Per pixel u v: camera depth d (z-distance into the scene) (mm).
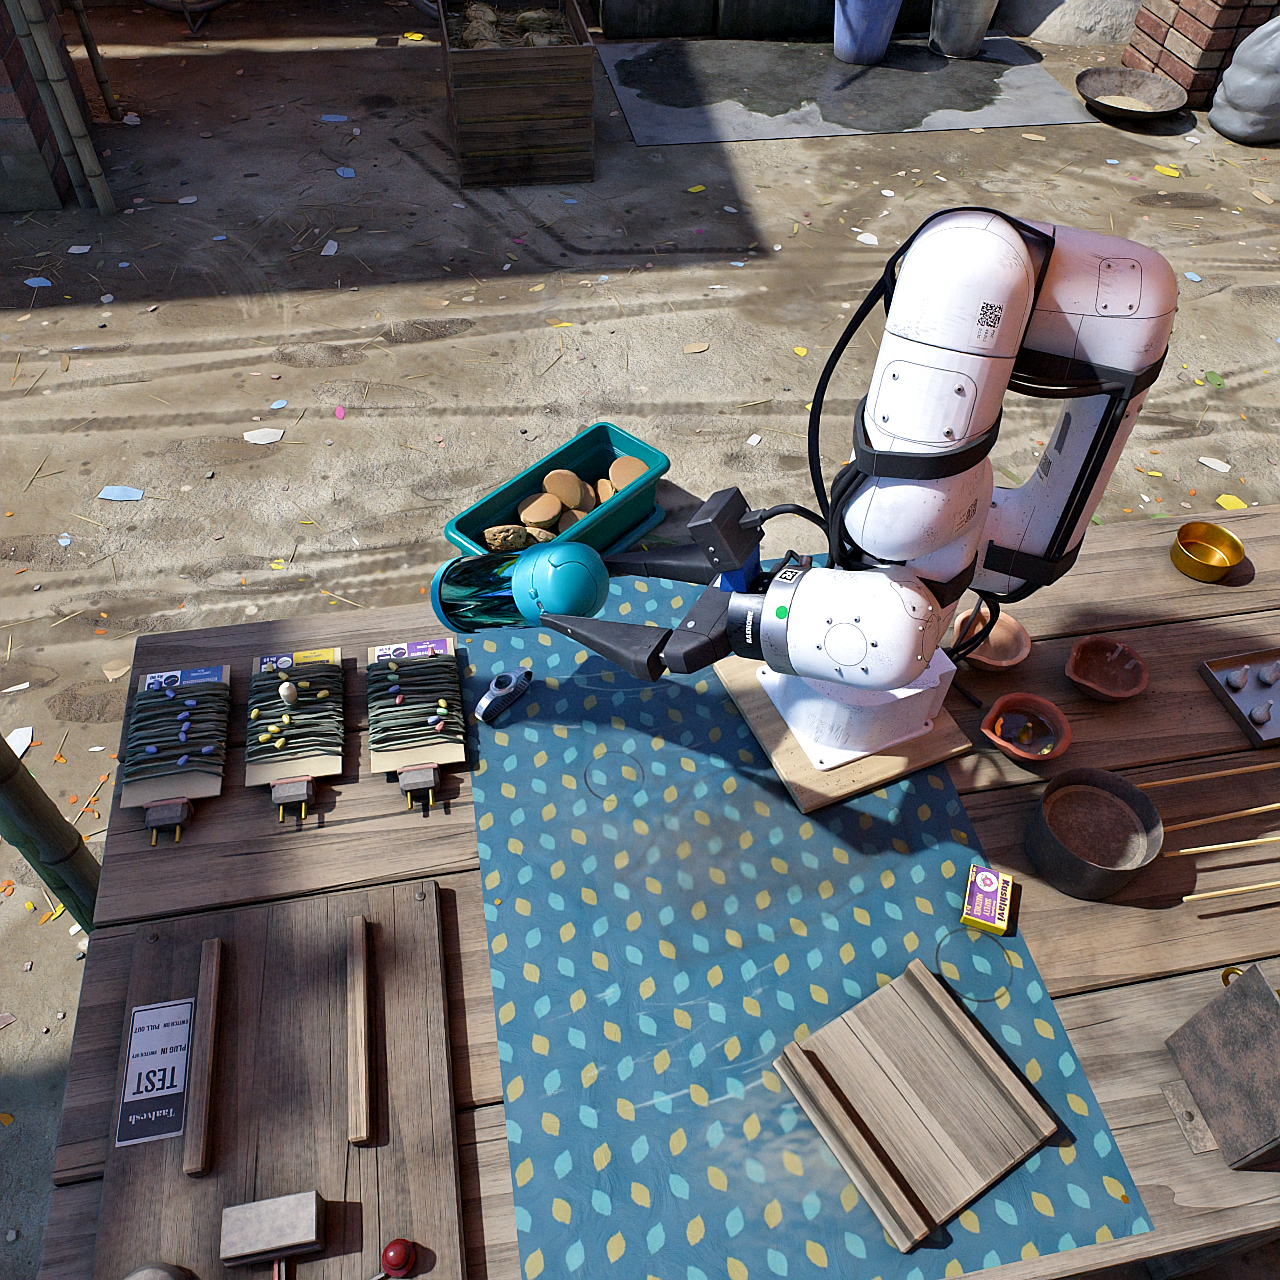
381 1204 708
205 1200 706
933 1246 718
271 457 2484
